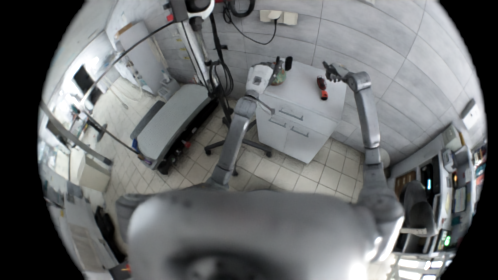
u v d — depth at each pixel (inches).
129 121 70.09
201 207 4.72
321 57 31.14
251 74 22.48
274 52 37.21
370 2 11.11
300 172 49.96
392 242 4.39
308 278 2.54
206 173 51.16
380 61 21.62
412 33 9.66
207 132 60.68
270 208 4.80
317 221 4.06
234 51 43.44
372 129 17.71
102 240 19.57
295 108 29.26
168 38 48.58
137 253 2.62
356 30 19.54
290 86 30.25
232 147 22.97
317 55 31.27
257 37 34.82
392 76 22.04
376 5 11.12
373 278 22.15
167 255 2.91
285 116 33.40
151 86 71.89
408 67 16.75
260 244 3.48
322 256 3.01
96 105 102.32
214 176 24.30
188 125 53.72
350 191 44.50
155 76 71.12
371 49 20.92
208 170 51.77
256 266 3.24
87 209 23.13
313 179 48.28
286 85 30.46
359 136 46.07
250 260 3.28
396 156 39.81
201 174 50.98
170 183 49.01
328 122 27.21
